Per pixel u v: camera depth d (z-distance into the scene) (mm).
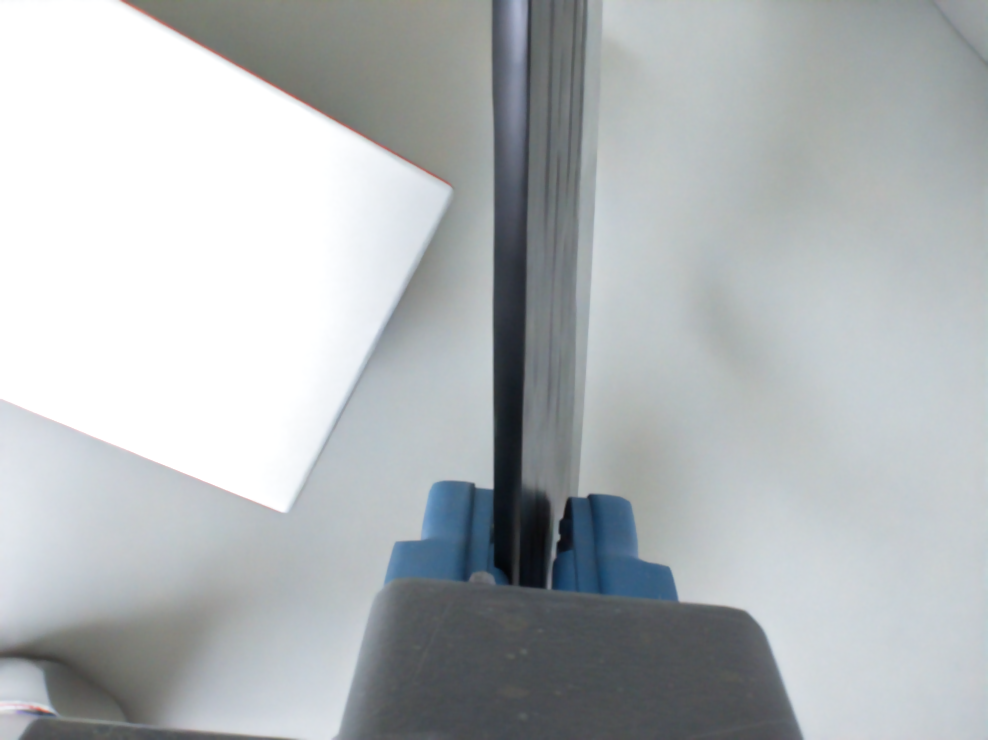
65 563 275
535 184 122
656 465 321
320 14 267
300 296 194
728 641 81
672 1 293
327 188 192
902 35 316
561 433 178
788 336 325
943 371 345
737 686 76
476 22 279
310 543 294
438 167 283
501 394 134
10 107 174
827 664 355
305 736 305
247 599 292
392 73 275
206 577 287
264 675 297
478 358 297
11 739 243
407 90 277
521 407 135
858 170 321
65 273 182
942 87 324
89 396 187
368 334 200
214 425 195
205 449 195
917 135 325
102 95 178
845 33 311
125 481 276
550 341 152
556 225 143
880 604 357
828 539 345
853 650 357
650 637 81
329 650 302
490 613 82
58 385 185
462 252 290
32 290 181
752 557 338
